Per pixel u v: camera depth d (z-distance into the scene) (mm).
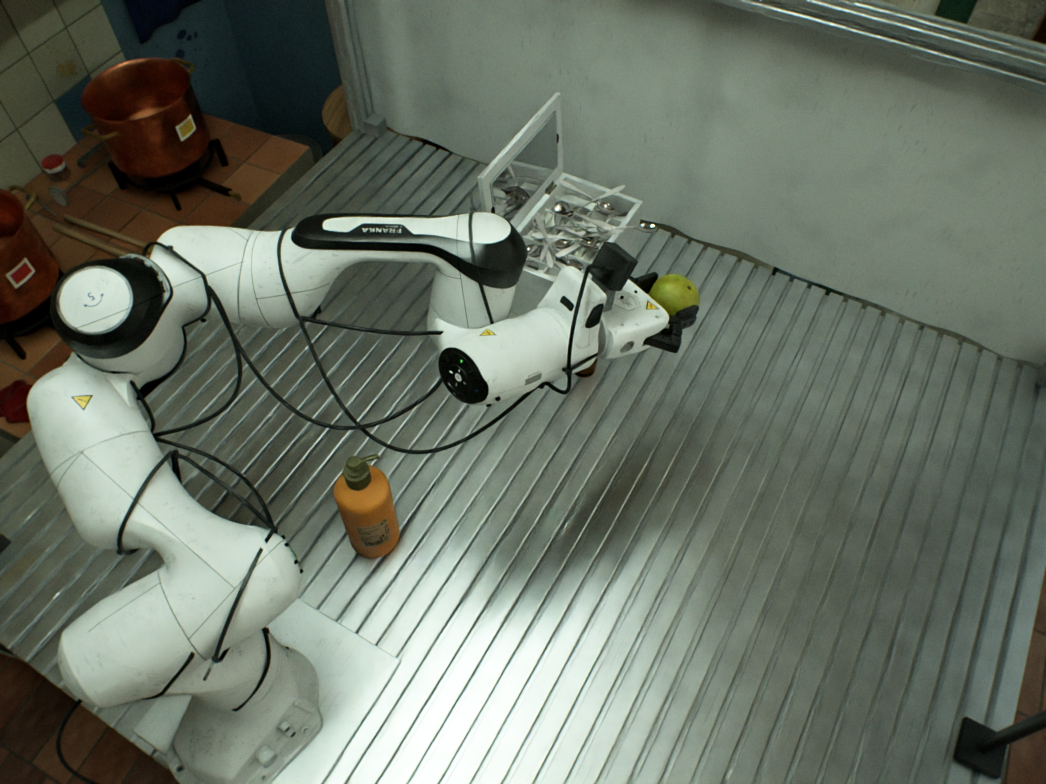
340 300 1555
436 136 1813
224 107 2893
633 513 1278
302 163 2330
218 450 1373
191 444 1369
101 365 842
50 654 1160
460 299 887
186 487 1322
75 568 1239
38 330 1941
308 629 1167
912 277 1439
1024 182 1207
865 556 1240
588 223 1458
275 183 2250
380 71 1748
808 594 1194
